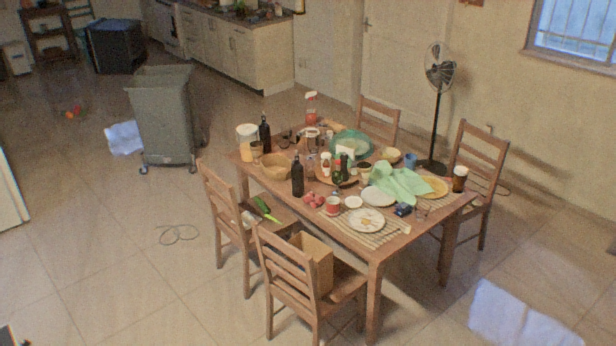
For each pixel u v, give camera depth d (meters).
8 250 3.573
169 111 4.059
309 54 5.692
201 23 6.283
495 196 4.013
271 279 2.611
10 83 6.479
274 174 2.905
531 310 2.980
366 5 4.828
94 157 4.722
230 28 5.748
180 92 3.981
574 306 2.997
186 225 3.781
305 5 5.426
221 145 4.867
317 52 5.565
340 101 5.564
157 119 4.108
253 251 3.506
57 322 2.985
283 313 3.010
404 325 2.909
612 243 3.449
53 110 5.693
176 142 4.235
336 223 2.571
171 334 2.891
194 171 4.386
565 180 3.774
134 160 4.654
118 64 6.520
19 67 6.611
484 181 4.207
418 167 3.029
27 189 4.266
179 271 3.347
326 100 5.746
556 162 3.778
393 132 3.478
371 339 2.739
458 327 2.885
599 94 3.345
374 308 2.595
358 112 3.692
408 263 3.362
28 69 6.701
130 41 6.450
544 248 3.457
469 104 4.213
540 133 3.795
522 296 3.079
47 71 6.840
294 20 5.677
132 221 3.840
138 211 3.951
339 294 2.541
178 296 3.151
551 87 3.592
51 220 3.874
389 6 4.612
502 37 3.749
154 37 7.654
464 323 2.909
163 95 3.977
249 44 5.551
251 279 3.267
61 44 7.108
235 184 4.258
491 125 4.117
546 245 3.484
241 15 5.632
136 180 4.350
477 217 3.781
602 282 3.162
